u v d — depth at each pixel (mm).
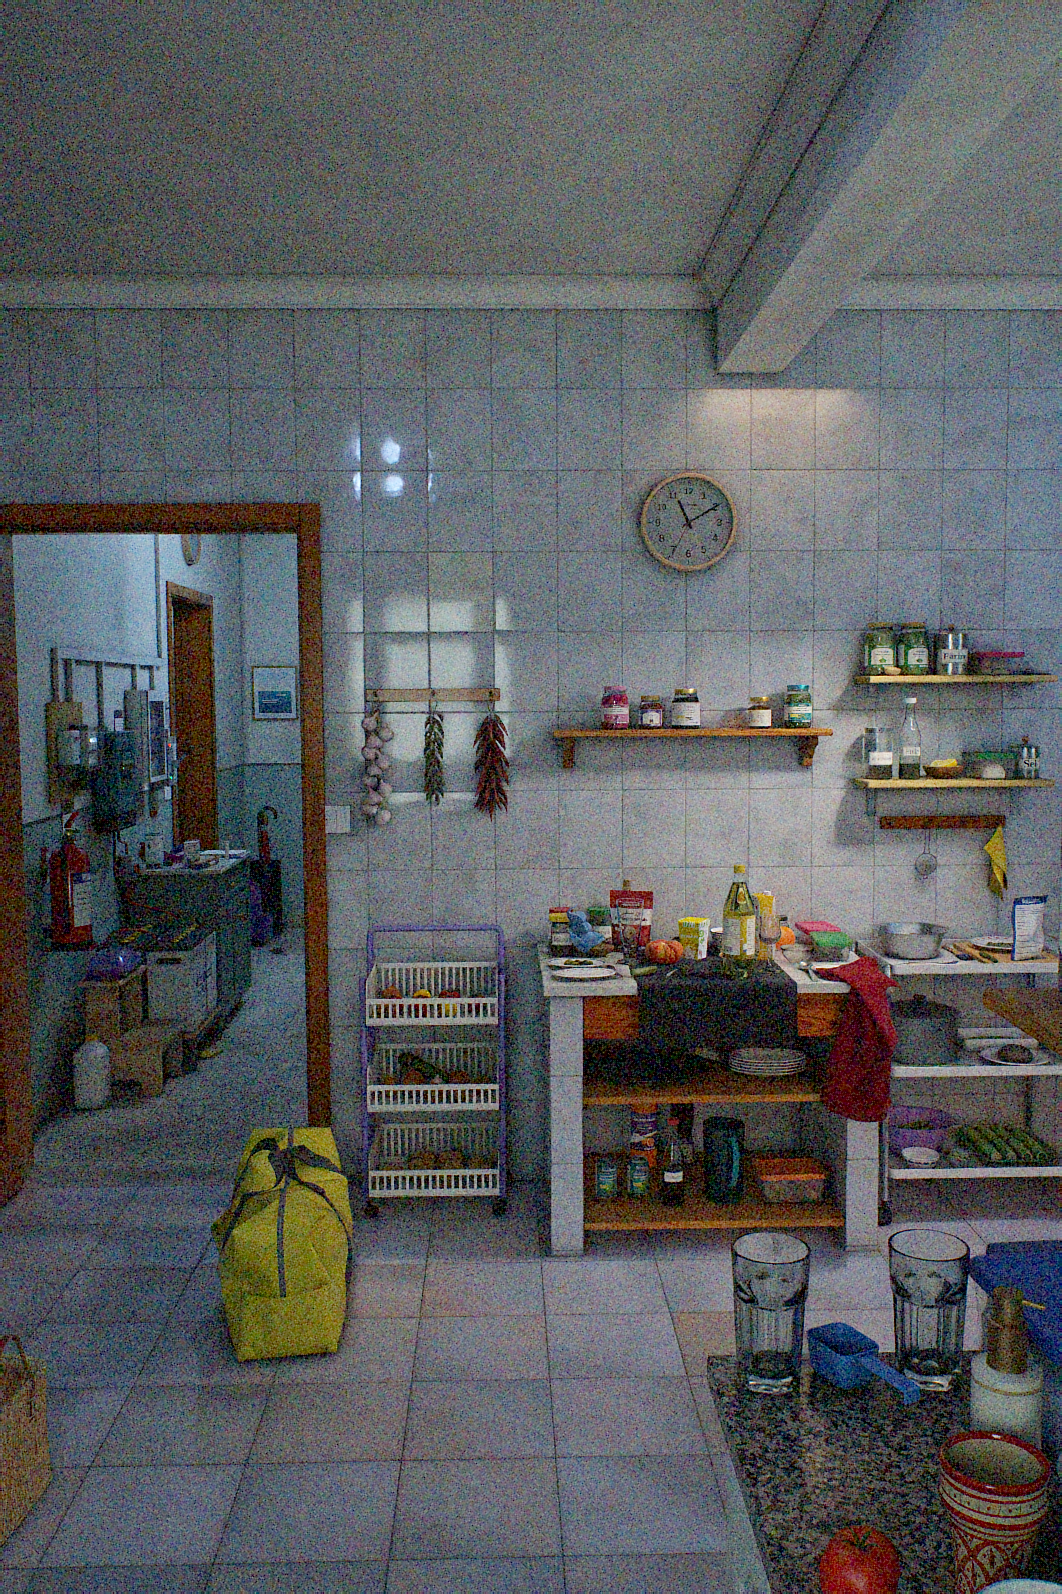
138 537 6404
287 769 9005
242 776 8944
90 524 4147
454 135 3048
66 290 4062
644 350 4151
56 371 4109
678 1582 2376
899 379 4179
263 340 4119
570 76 2760
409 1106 3986
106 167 3220
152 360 4115
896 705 4256
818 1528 1114
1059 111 2941
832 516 4205
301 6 2473
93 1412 2952
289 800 9021
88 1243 3863
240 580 8902
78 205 3469
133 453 4134
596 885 4274
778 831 4276
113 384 4117
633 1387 3044
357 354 4129
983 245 3824
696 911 4289
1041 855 4305
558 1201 3743
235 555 8769
